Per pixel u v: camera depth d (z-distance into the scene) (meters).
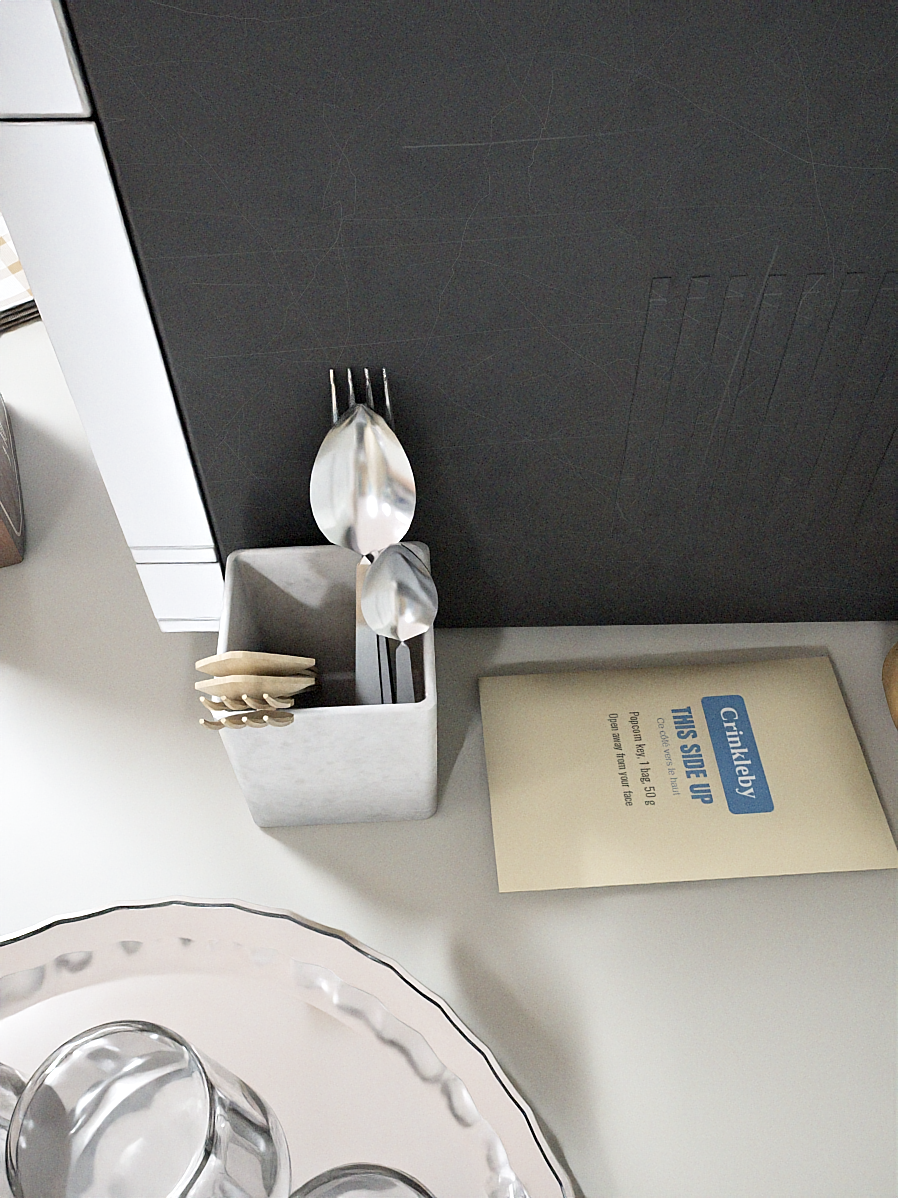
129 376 0.395
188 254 0.355
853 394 0.405
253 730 0.406
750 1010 0.424
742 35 0.302
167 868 0.464
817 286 0.367
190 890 0.457
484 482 0.440
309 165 0.331
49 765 0.496
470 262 0.358
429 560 0.447
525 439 0.421
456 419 0.413
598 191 0.339
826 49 0.306
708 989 0.429
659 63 0.308
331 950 0.428
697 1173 0.389
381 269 0.360
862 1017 0.422
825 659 0.519
